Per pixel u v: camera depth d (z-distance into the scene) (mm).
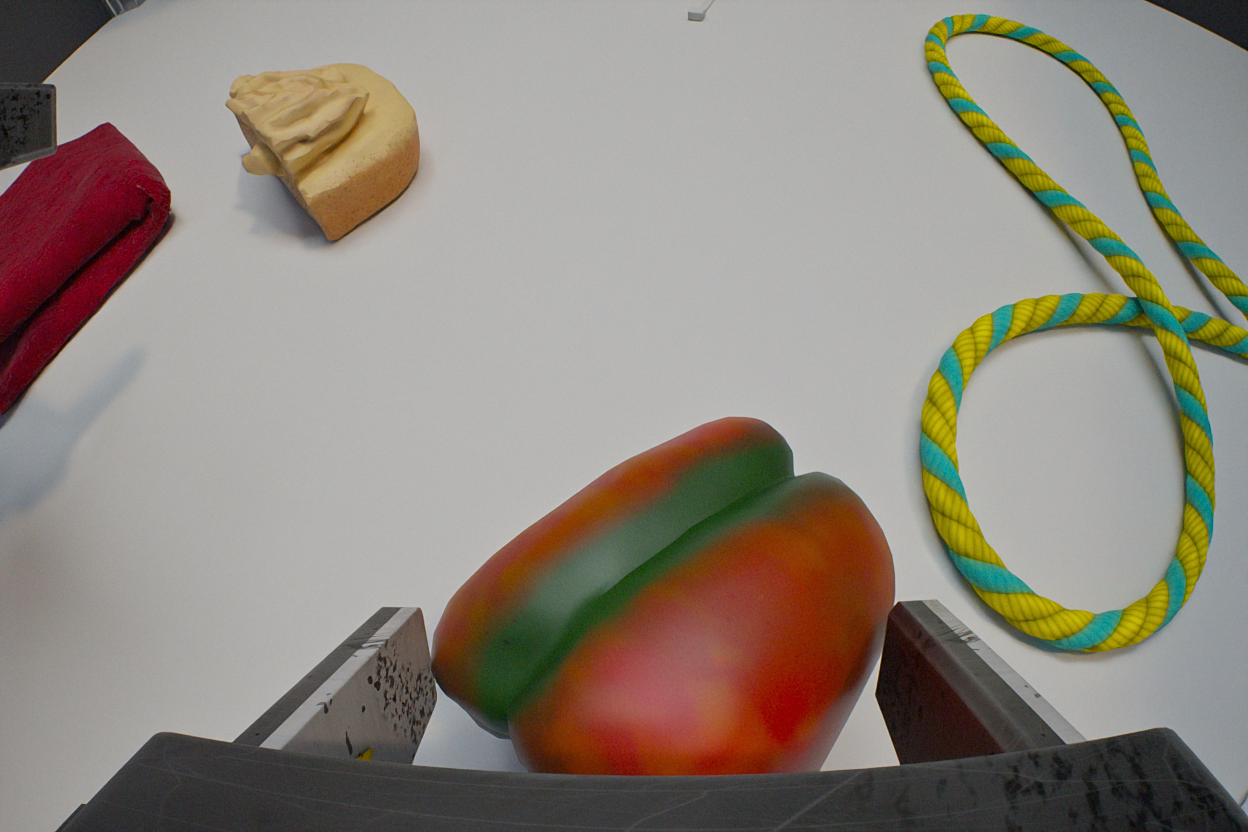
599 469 186
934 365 184
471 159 254
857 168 222
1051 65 246
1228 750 120
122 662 186
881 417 179
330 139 220
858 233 208
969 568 150
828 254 206
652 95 257
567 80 271
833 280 201
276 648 180
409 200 249
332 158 225
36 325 248
